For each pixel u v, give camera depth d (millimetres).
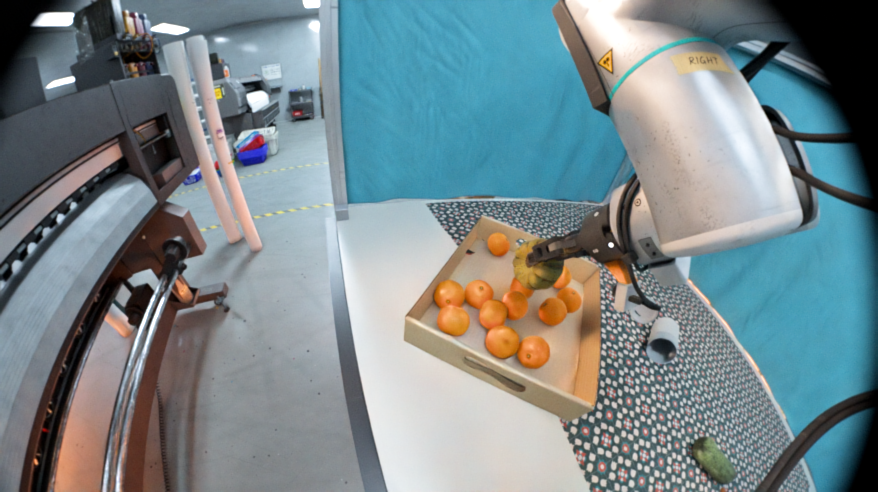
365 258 591
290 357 1266
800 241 253
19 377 170
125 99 456
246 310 1436
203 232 1975
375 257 596
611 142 768
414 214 739
